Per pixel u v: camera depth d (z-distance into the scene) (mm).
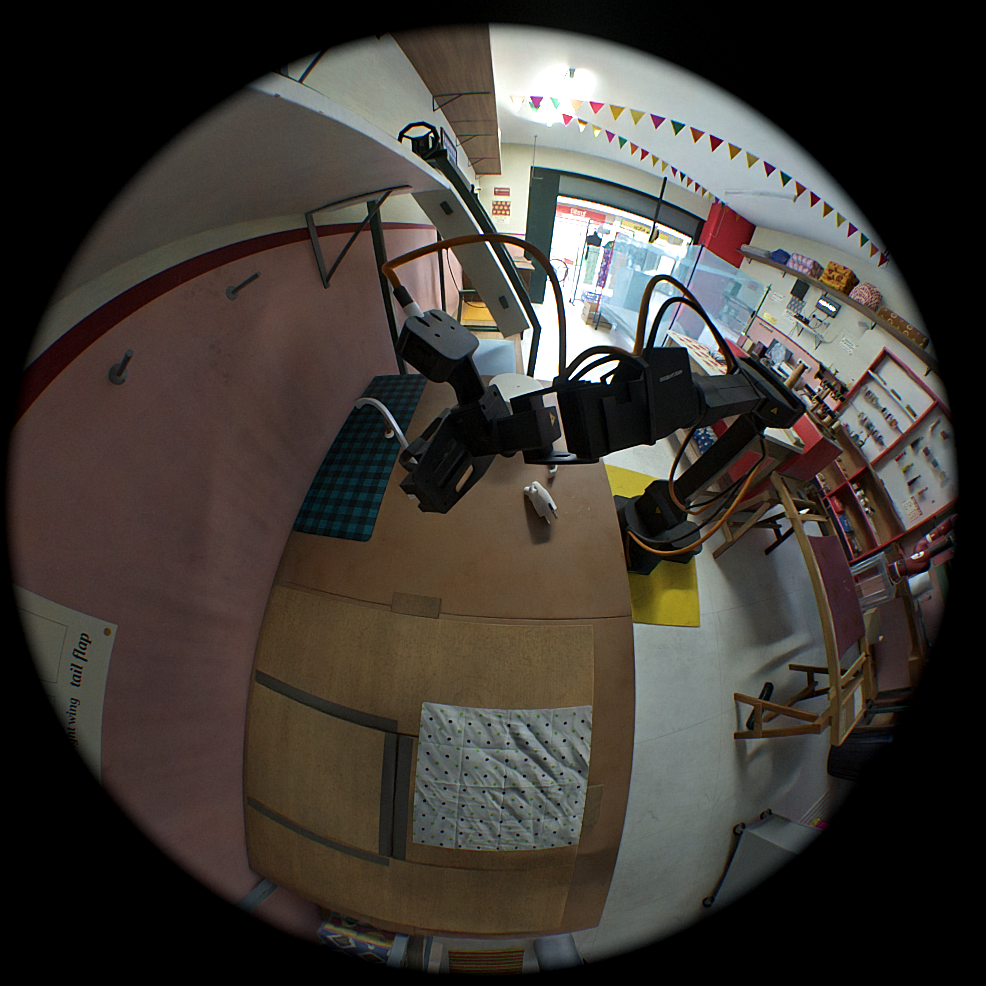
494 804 193
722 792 379
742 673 751
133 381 94
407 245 706
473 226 462
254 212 121
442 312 152
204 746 123
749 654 801
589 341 2681
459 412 183
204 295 145
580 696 285
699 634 923
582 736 249
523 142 1187
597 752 241
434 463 199
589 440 141
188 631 177
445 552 425
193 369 175
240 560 301
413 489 177
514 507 475
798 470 818
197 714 140
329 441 558
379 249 476
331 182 133
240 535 303
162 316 100
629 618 359
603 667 318
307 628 325
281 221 194
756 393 145
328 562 406
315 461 511
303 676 281
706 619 961
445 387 691
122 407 88
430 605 362
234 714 207
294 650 302
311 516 454
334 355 507
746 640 850
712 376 160
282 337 327
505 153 1383
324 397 507
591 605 375
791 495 740
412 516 462
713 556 1155
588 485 507
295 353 375
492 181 1791
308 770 193
